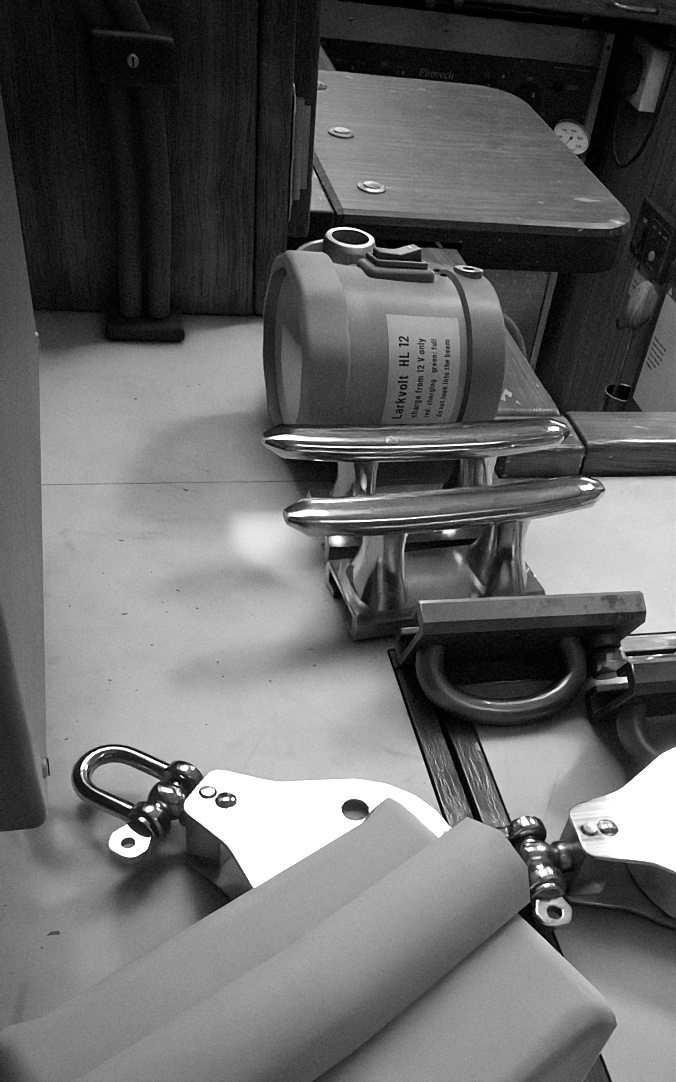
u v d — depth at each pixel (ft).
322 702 1.358
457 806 1.269
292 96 1.789
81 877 1.121
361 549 1.425
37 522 1.013
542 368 6.877
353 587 1.455
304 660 1.408
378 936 0.546
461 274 1.650
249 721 1.316
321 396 1.556
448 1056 0.551
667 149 5.159
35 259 1.883
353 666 1.415
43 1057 0.518
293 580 1.522
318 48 1.806
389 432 1.494
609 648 1.421
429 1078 0.541
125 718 1.288
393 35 4.948
